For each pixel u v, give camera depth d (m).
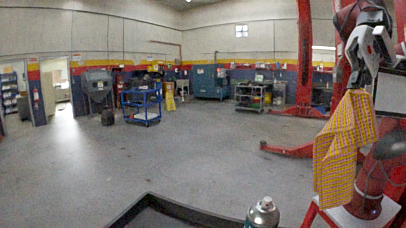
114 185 1.719
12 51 2.609
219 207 1.465
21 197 1.111
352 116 0.235
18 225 0.771
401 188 0.554
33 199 1.161
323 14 4.925
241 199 1.560
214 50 7.897
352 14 0.325
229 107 5.944
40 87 3.546
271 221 0.233
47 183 1.494
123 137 3.198
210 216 0.402
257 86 4.796
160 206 0.477
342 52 1.414
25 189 1.256
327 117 4.149
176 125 4.001
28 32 2.895
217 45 7.754
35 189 1.322
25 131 3.118
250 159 2.372
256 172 2.030
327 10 4.787
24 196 1.146
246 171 2.069
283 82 5.931
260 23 6.429
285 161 2.235
